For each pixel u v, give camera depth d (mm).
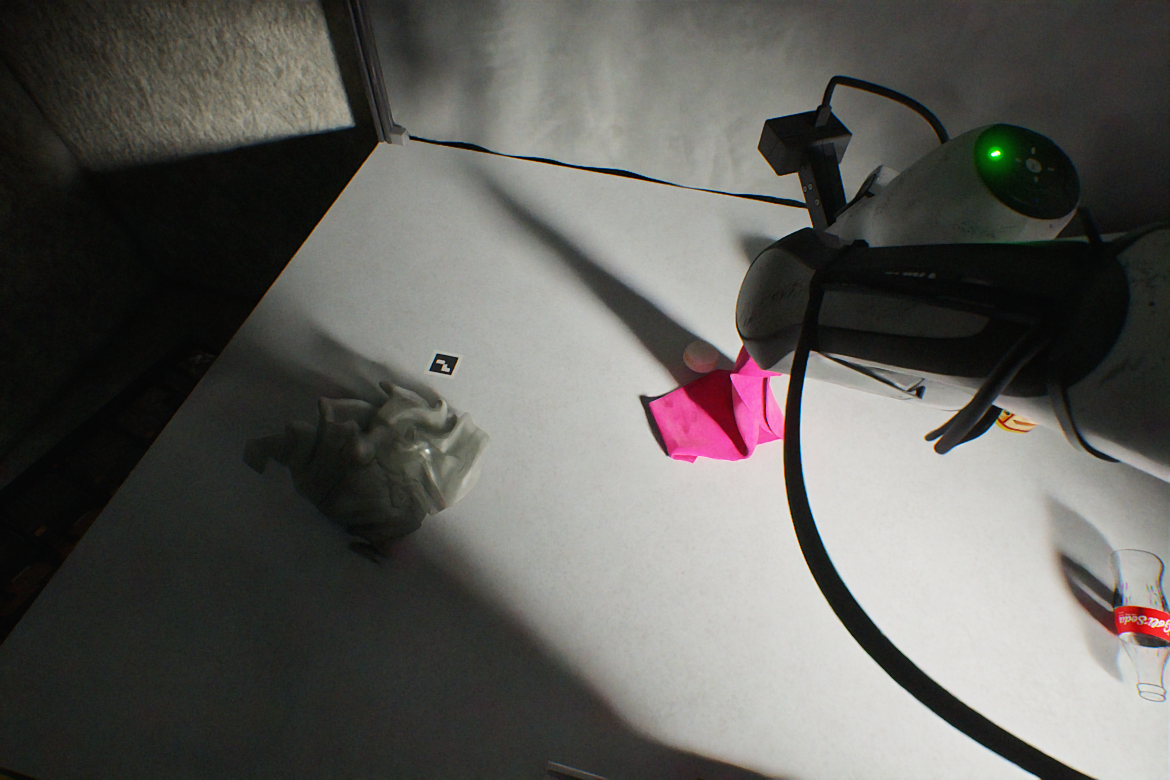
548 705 673
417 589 743
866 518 814
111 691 670
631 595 746
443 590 743
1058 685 700
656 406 900
